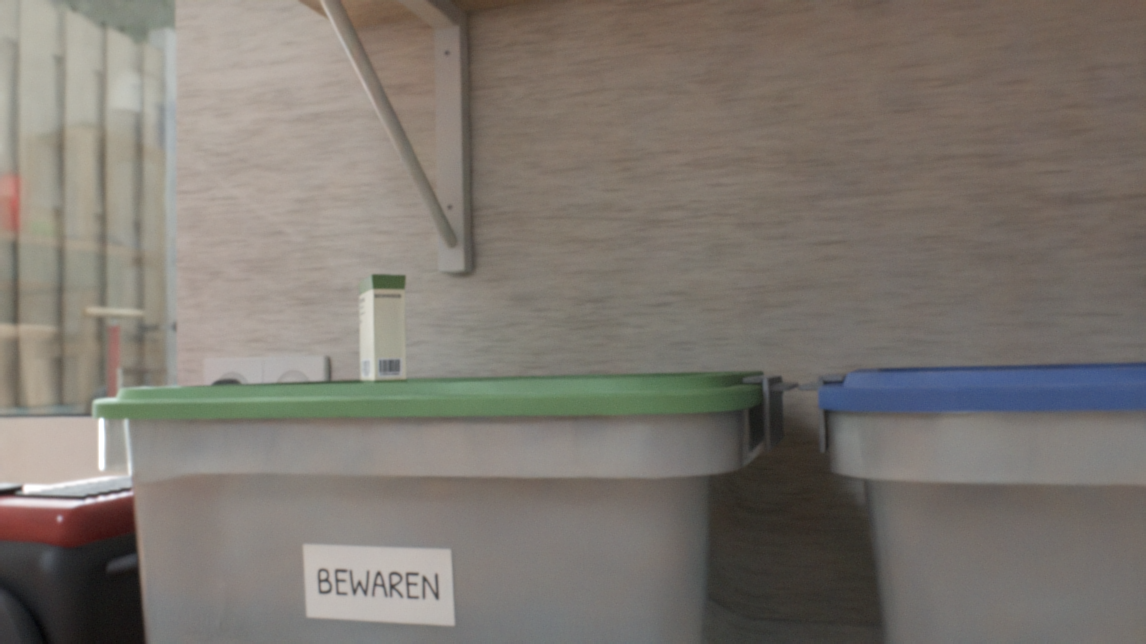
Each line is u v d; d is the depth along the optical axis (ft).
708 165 3.159
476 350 3.388
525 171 3.357
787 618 3.025
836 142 3.036
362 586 2.064
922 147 2.956
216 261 3.740
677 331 3.169
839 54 3.044
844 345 3.004
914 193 2.958
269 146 3.686
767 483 3.060
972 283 2.897
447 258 3.350
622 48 3.266
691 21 3.196
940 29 2.954
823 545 3.000
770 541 3.051
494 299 3.374
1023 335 2.849
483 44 3.426
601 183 3.270
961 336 2.901
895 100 2.986
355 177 3.565
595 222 3.271
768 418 2.180
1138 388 1.541
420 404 1.936
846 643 2.931
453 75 3.370
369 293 2.476
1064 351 2.813
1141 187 2.768
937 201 2.937
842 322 3.009
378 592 2.053
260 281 3.675
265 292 3.666
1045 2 2.866
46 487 3.103
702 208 3.160
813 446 3.021
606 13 3.288
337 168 3.590
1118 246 2.781
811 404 3.028
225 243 3.731
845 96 3.033
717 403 1.842
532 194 3.346
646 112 3.231
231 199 3.730
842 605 2.976
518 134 3.371
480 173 3.410
